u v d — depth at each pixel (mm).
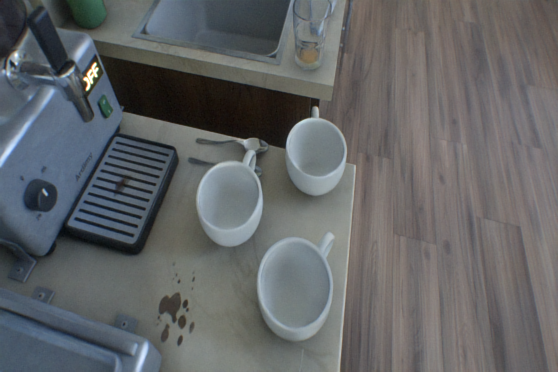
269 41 938
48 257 471
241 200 499
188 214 502
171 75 695
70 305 437
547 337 1256
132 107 796
